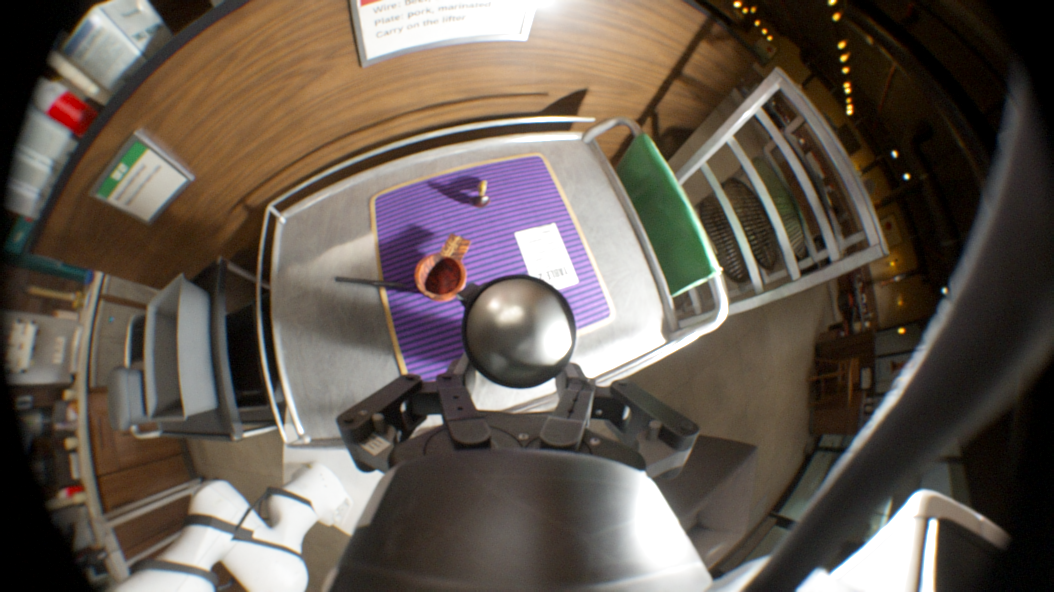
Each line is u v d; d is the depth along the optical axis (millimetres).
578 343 426
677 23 287
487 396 377
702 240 412
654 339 454
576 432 71
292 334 318
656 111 670
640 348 444
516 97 531
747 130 2959
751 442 1342
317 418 291
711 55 376
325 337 339
